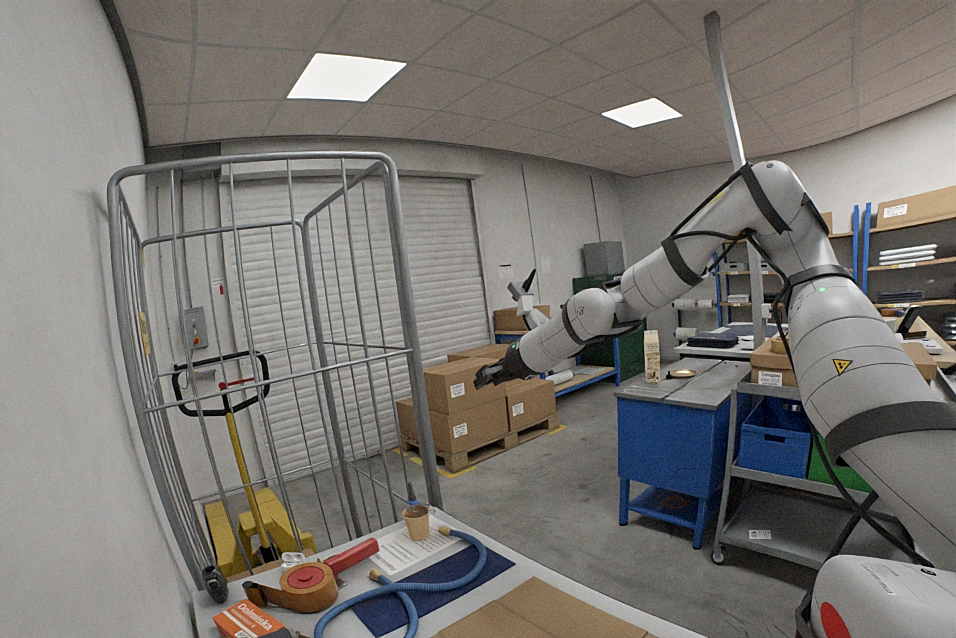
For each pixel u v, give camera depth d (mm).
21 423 261
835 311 261
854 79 2227
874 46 1940
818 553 1246
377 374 3793
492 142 3809
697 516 1753
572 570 1868
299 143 3005
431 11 1557
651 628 546
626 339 5108
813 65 2010
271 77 1915
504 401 3456
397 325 3898
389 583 764
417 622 652
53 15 608
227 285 2986
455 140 3654
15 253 304
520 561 814
